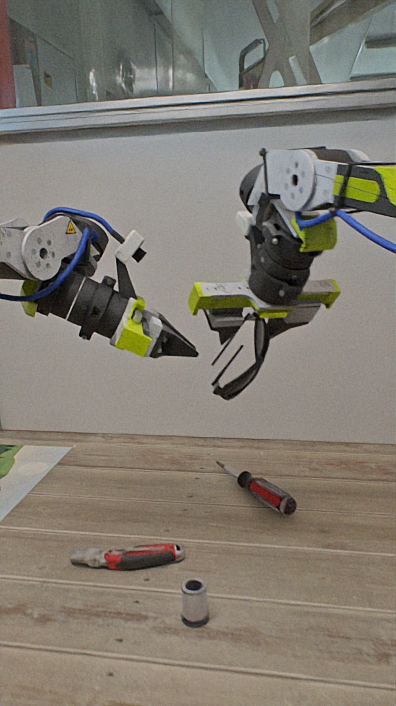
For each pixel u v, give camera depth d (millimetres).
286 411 1165
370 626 651
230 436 1202
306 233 549
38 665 613
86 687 582
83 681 590
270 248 592
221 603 699
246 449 1143
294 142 1030
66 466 1098
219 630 654
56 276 617
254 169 609
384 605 684
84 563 790
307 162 504
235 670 596
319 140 1022
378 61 7886
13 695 576
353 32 6511
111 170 1105
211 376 1175
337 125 1010
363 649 618
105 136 1090
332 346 1113
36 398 1265
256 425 1185
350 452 1110
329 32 4170
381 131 999
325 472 1031
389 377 1108
